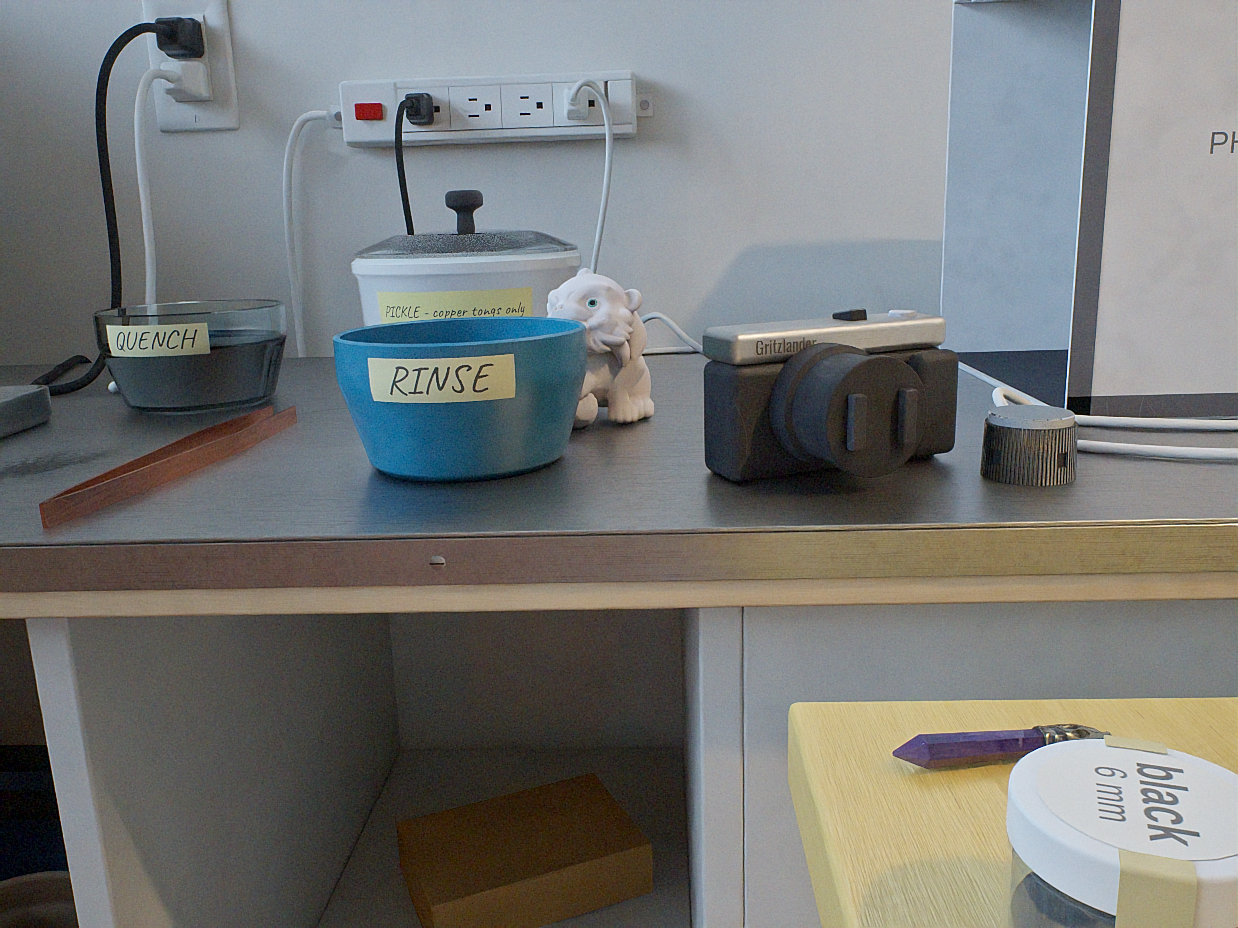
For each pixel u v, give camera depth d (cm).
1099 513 38.1
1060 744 22.6
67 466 51.2
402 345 42.9
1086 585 37.9
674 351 84.8
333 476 47.4
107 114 88.4
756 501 41.1
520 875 70.7
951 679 42.2
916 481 43.3
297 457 51.5
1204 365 52.7
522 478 45.9
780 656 42.2
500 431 44.4
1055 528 37.3
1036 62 72.6
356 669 83.3
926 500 40.5
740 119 86.5
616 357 55.8
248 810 61.3
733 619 42.0
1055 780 21.1
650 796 87.2
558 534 38.1
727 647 42.2
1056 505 39.3
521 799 80.0
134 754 48.4
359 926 72.3
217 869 57.0
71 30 86.9
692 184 87.9
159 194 89.8
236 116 87.6
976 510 38.9
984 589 38.1
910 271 88.9
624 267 89.7
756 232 88.6
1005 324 76.9
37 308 92.5
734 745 43.3
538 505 41.6
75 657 43.7
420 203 89.1
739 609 41.9
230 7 86.0
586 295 55.0
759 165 87.3
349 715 81.2
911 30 84.4
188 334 62.0
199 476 48.3
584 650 93.5
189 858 53.7
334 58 86.6
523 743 95.9
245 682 61.3
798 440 42.8
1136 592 37.9
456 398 43.1
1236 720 30.9
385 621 92.2
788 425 42.5
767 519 38.7
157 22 82.6
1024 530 37.3
